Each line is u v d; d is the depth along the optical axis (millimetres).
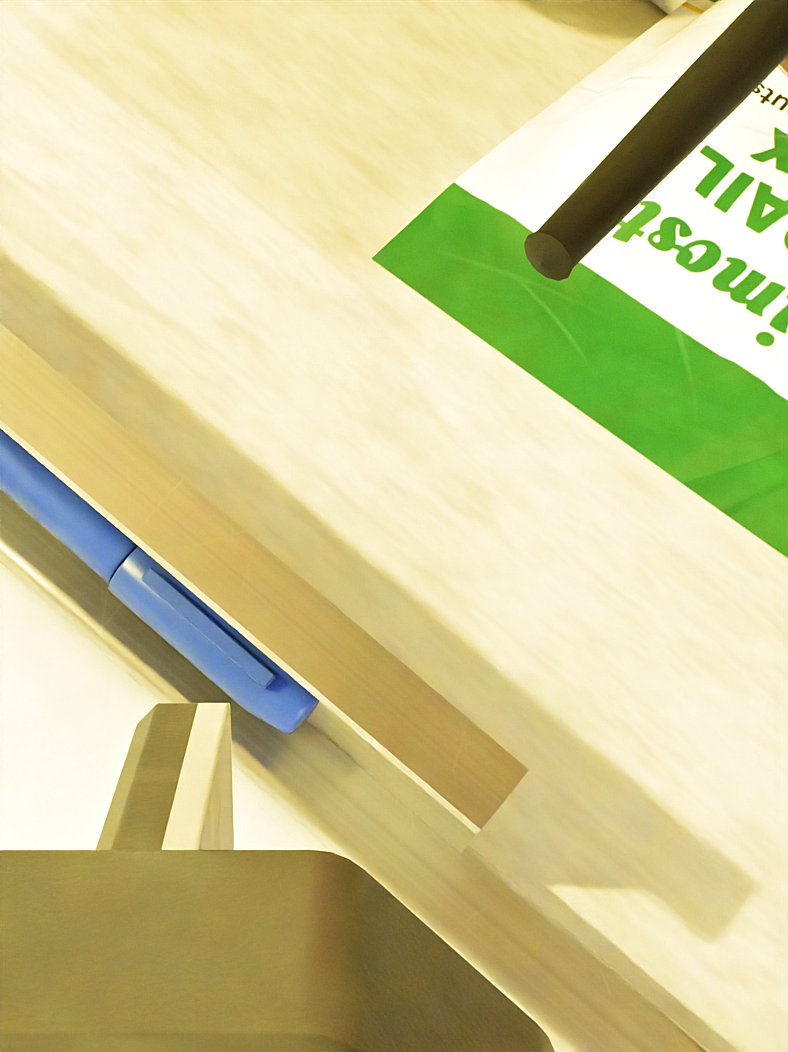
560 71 629
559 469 563
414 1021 133
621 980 481
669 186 502
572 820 516
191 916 136
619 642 543
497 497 554
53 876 141
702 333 491
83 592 494
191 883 140
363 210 588
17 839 468
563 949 481
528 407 570
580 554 552
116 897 139
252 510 536
